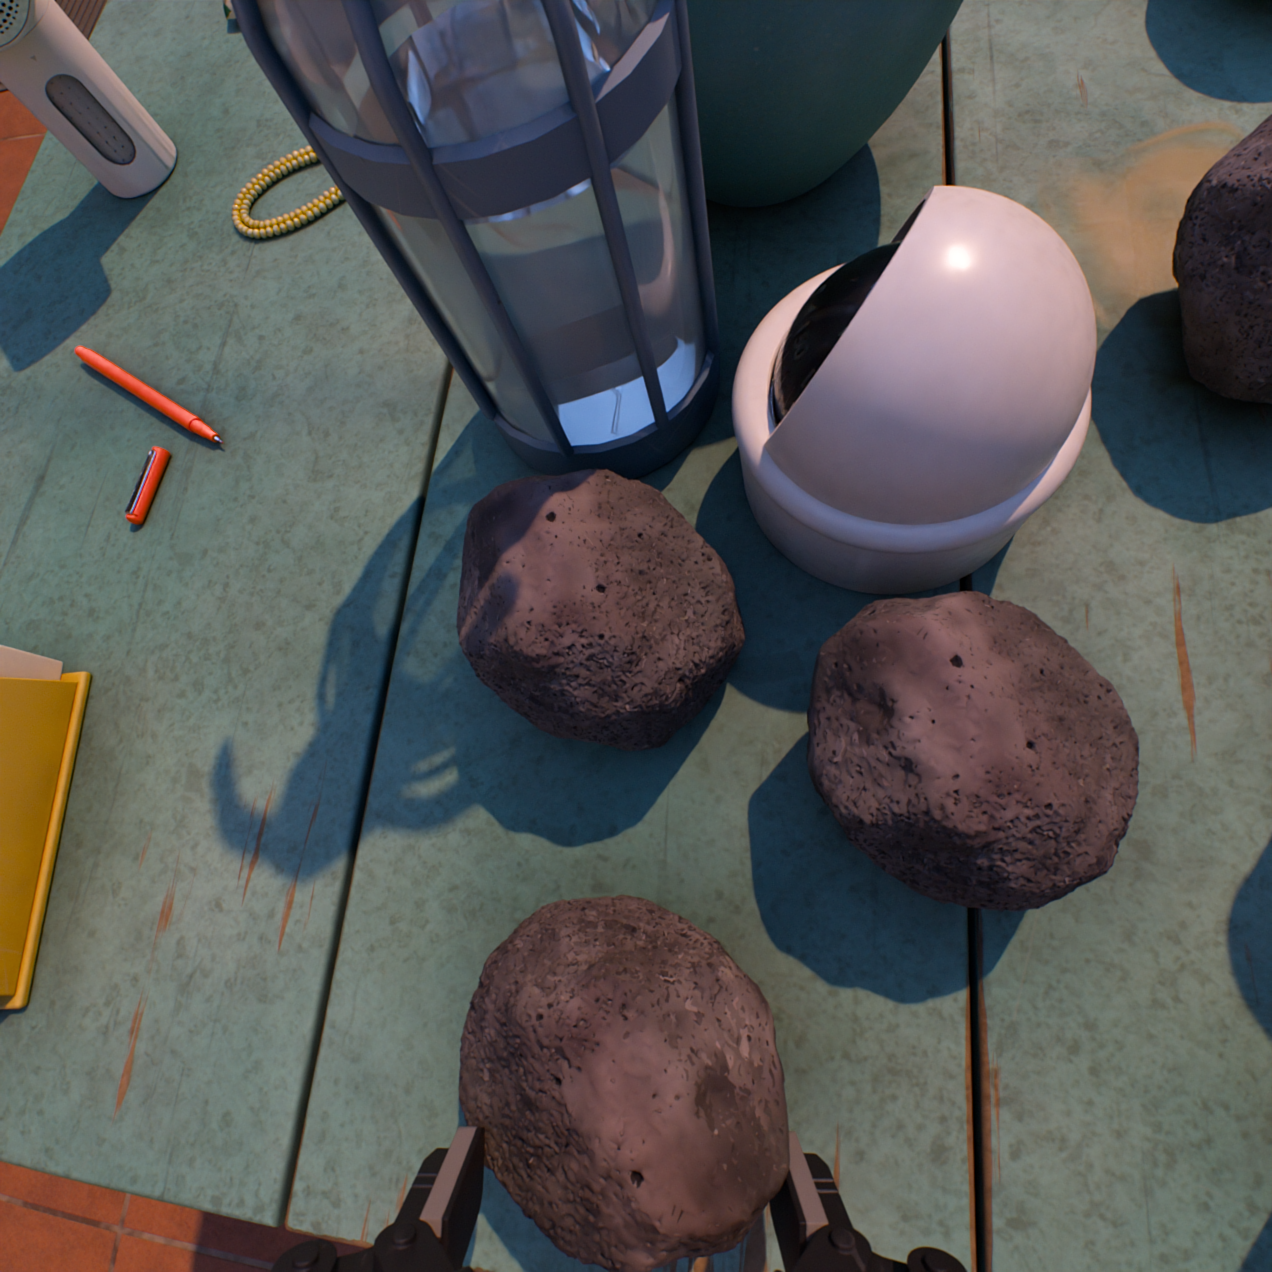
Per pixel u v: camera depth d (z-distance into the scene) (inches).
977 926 9.20
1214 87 12.30
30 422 14.65
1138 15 13.02
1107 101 12.57
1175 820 9.14
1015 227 7.25
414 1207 6.44
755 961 9.46
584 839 10.30
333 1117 9.73
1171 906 8.87
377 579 12.13
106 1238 37.06
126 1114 10.21
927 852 7.45
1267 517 10.05
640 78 6.37
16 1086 10.60
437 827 10.70
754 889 9.73
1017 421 7.45
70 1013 10.79
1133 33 12.92
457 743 11.04
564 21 5.48
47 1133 10.32
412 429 12.93
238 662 12.12
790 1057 9.06
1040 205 12.17
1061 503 10.60
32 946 11.07
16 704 11.24
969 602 7.96
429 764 11.01
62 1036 10.71
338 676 11.71
